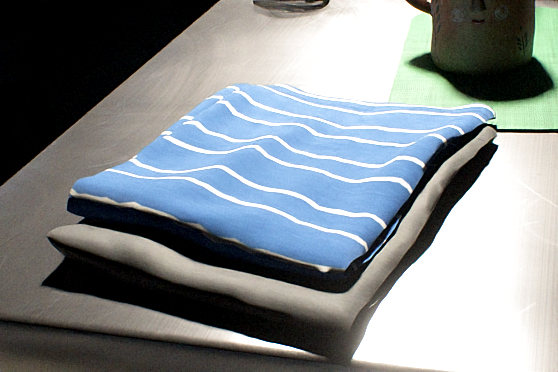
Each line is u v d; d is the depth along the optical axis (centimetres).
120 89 74.5
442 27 68.1
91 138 65.7
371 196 48.3
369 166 52.5
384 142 55.8
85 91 315.5
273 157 53.6
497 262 45.6
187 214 46.8
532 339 39.8
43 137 216.9
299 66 74.9
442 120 57.6
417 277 45.1
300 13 88.8
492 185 52.9
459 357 39.2
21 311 46.1
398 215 48.0
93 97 309.2
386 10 86.6
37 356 46.2
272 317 41.9
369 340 41.0
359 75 71.6
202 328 43.2
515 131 59.2
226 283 43.6
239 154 52.7
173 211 47.1
